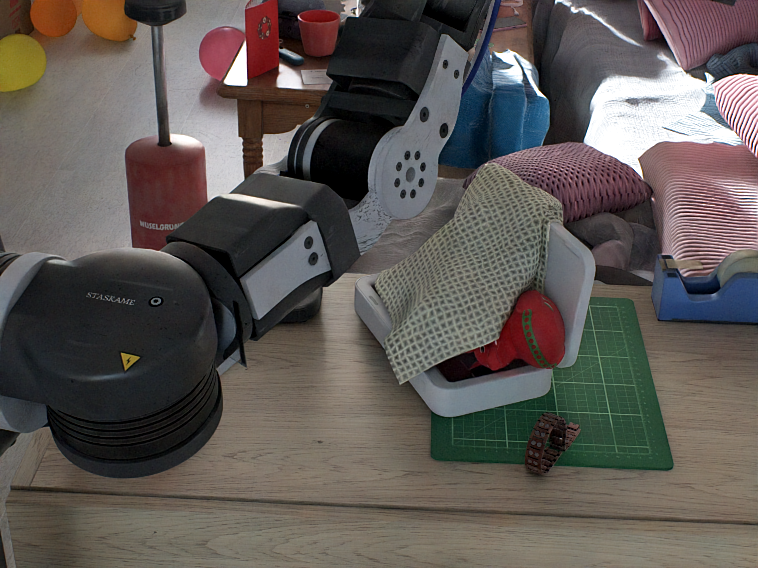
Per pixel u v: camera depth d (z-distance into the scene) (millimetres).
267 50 3099
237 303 703
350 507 1073
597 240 2342
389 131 796
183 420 685
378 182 786
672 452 1147
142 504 1070
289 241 742
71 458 699
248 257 722
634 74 3217
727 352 1295
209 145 3827
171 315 662
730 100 2333
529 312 1156
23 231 3318
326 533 1068
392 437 1158
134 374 641
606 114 2981
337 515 1064
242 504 1073
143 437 676
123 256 700
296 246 743
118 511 1066
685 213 2225
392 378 1241
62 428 686
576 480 1109
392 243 2377
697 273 2076
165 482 1094
